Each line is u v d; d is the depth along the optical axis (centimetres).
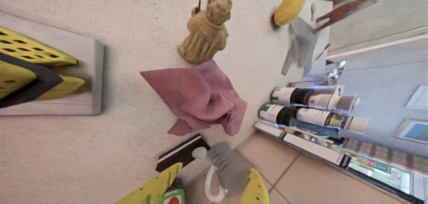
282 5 24.1
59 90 8.9
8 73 5.4
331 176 18.9
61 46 10.6
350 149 165.4
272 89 37.1
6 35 8.2
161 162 18.5
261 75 31.8
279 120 29.2
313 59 50.2
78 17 11.6
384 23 149.3
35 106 10.7
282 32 32.0
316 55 50.9
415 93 107.2
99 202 17.2
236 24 22.7
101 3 12.2
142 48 15.2
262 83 33.0
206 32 9.6
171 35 16.8
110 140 15.9
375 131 155.8
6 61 5.7
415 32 131.6
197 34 10.2
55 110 11.5
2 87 5.7
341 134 200.4
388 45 100.6
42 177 13.2
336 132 42.4
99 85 13.4
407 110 119.5
